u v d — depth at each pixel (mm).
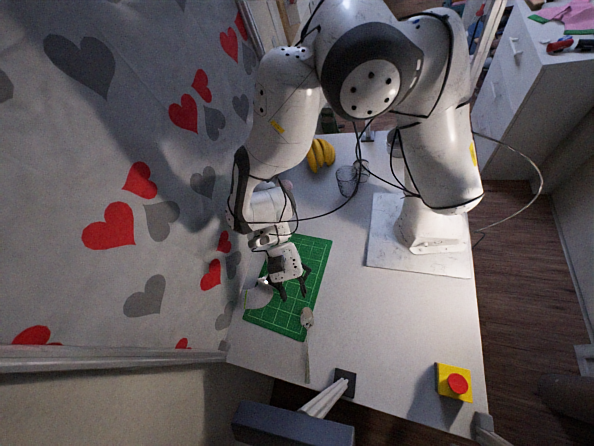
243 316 823
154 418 647
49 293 366
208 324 718
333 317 746
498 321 1259
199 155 639
